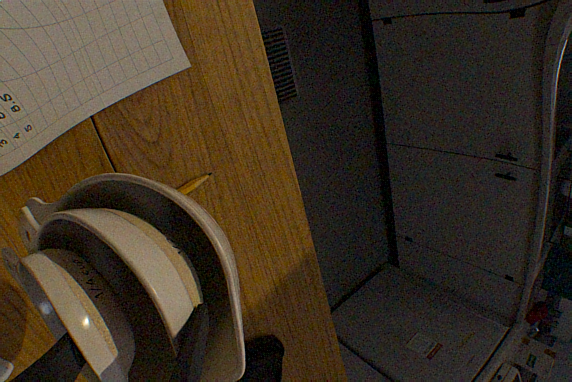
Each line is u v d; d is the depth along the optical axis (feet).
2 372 0.729
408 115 5.054
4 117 0.604
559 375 5.740
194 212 0.464
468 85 4.097
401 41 4.550
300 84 4.713
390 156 5.714
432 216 5.604
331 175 5.547
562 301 5.876
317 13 4.579
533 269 4.349
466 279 5.628
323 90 4.991
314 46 4.694
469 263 5.426
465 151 4.585
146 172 0.864
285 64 4.646
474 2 3.411
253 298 1.195
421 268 6.412
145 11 0.730
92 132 0.761
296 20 4.411
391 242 7.099
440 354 4.966
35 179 0.696
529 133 3.700
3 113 0.602
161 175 0.890
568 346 6.132
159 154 0.873
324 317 1.472
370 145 5.950
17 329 0.732
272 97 1.035
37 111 0.640
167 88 0.843
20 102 0.613
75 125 0.731
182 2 0.801
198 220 0.464
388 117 5.366
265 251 1.174
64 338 0.355
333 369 1.621
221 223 1.037
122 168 0.826
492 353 4.698
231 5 0.882
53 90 0.651
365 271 6.834
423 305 5.883
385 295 6.295
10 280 0.699
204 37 0.864
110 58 0.716
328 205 5.686
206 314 0.447
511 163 4.127
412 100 4.878
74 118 0.703
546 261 4.782
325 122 5.173
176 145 0.894
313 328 1.445
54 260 0.402
